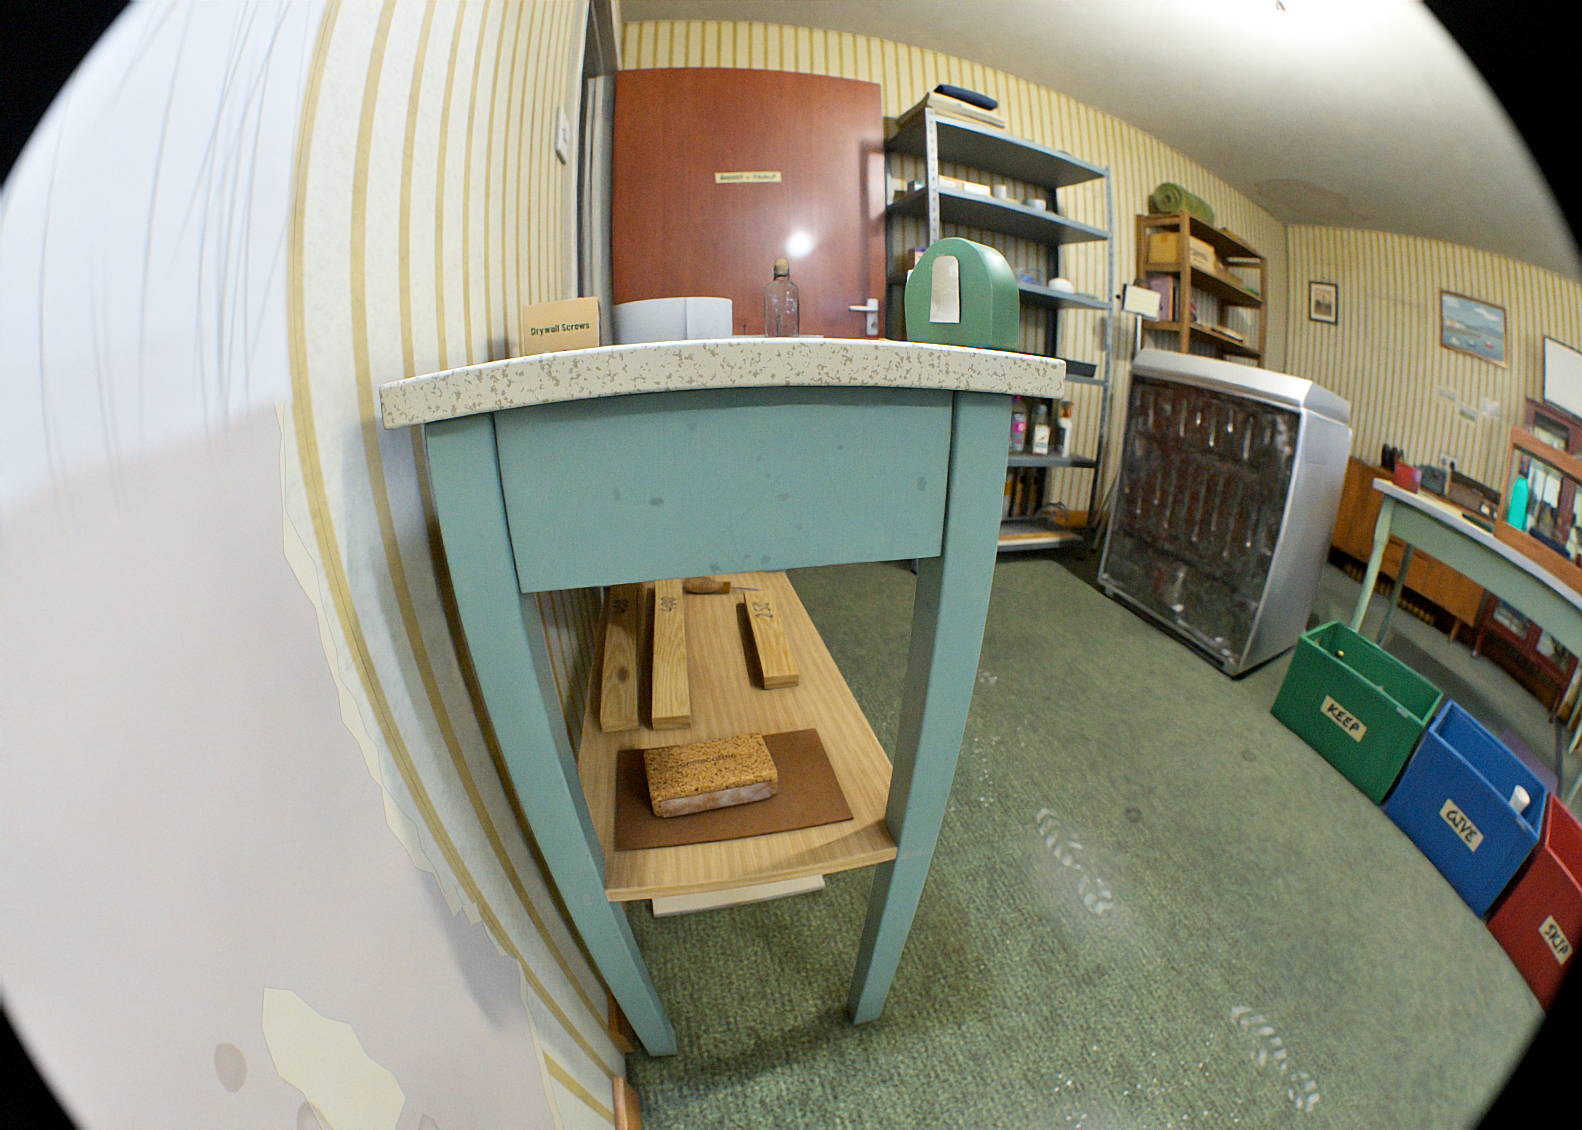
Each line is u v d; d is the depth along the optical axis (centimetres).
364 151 16.9
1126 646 159.6
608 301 177.6
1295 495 108.7
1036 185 189.6
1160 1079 44.7
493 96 33.2
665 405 27.2
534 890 43.5
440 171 27.2
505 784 42.3
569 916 52.9
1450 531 70.0
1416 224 94.9
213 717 11.2
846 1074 56.8
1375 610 175.0
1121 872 83.4
